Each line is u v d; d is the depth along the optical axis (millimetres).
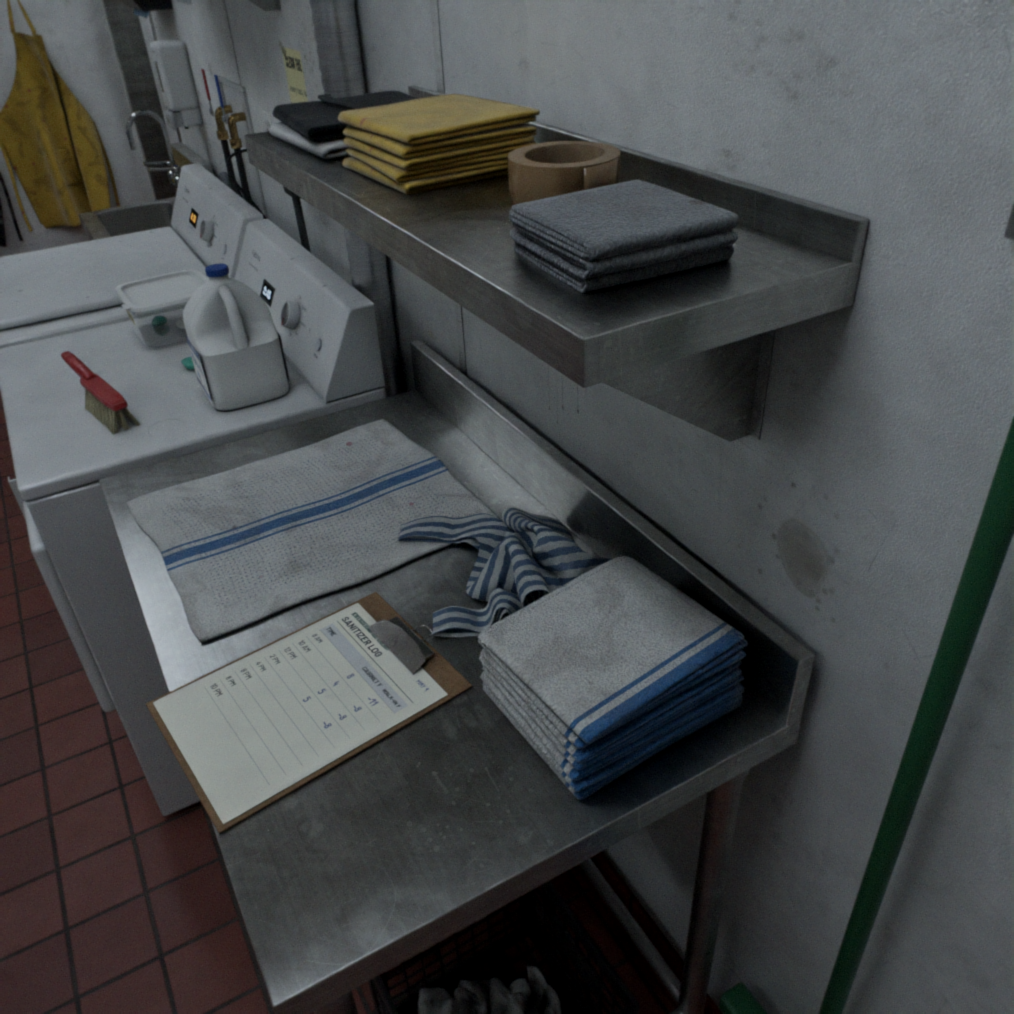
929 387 710
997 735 761
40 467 1509
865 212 711
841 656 908
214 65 2419
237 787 926
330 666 1070
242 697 1034
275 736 982
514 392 1396
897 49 642
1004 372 649
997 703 750
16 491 1990
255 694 1037
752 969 1304
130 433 1596
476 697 1022
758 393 886
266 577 1221
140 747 1835
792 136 752
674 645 932
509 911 1769
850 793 966
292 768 944
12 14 3629
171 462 1503
